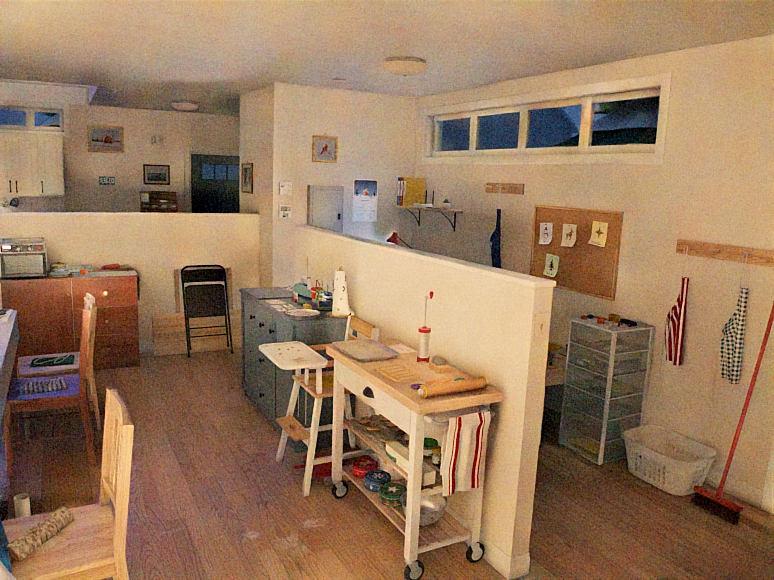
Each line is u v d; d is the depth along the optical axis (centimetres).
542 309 252.8
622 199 415.6
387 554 287.7
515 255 517.1
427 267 320.1
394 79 531.6
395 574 272.9
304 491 337.6
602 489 357.6
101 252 562.5
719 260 355.2
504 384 268.9
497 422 274.5
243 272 629.7
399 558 285.0
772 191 325.4
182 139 874.6
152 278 588.1
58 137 770.3
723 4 274.2
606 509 335.0
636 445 366.9
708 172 358.3
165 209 871.4
